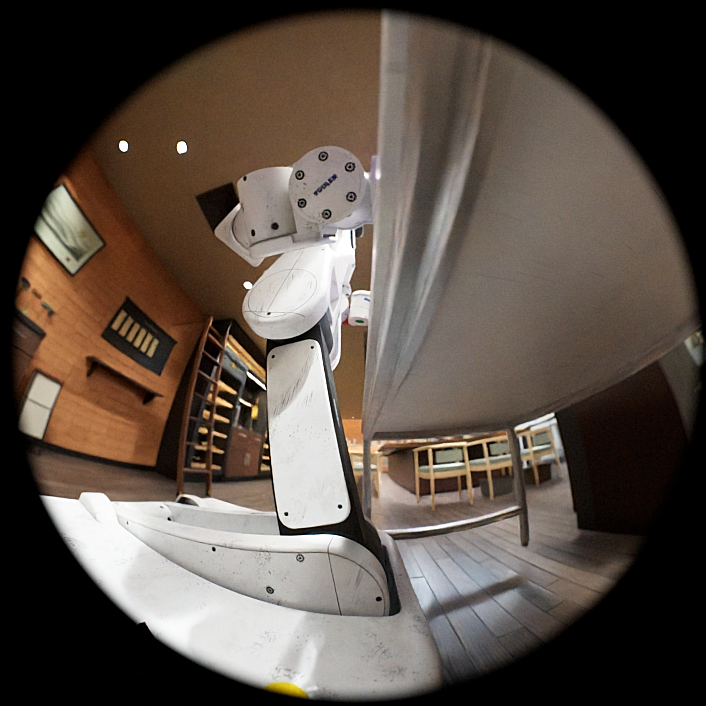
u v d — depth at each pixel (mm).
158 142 656
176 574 87
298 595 106
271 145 972
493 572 412
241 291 2313
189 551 117
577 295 140
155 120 489
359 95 699
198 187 1128
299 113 790
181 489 1063
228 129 786
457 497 1883
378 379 241
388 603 101
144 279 1505
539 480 1524
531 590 240
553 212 82
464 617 237
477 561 524
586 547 281
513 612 189
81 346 826
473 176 58
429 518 1281
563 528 498
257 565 121
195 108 556
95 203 654
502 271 135
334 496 194
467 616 238
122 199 914
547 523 624
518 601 221
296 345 310
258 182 142
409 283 114
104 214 796
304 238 175
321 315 311
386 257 136
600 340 205
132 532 111
